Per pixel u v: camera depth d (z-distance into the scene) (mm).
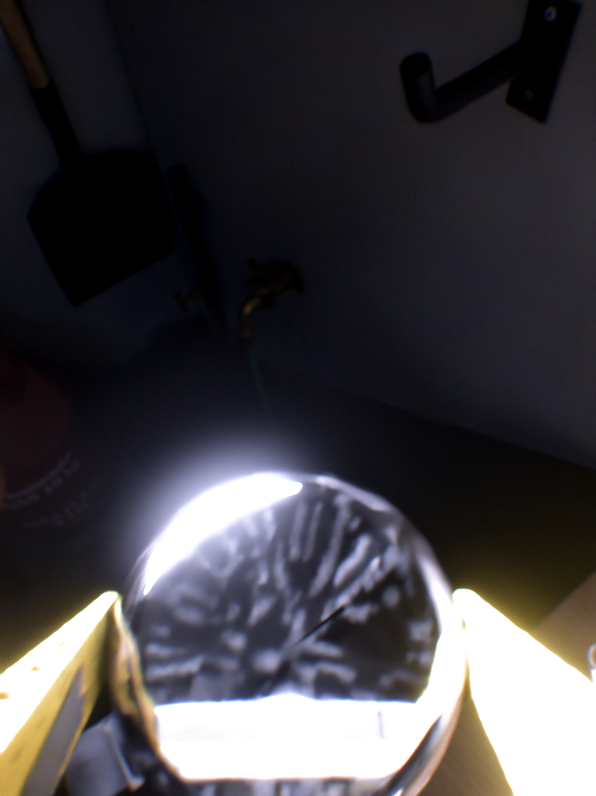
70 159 1047
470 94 377
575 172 442
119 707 140
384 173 629
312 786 133
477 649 145
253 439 1280
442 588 149
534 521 787
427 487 1023
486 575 1030
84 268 1252
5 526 1252
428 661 141
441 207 586
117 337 1505
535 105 433
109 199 1176
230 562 147
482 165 512
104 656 152
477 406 741
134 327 1518
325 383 1146
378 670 141
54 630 1058
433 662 141
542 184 472
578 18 378
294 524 150
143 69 1004
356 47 556
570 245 484
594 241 463
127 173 1149
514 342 611
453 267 624
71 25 969
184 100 939
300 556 148
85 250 1223
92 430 1253
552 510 735
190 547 148
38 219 1090
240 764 134
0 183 1068
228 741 136
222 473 1270
